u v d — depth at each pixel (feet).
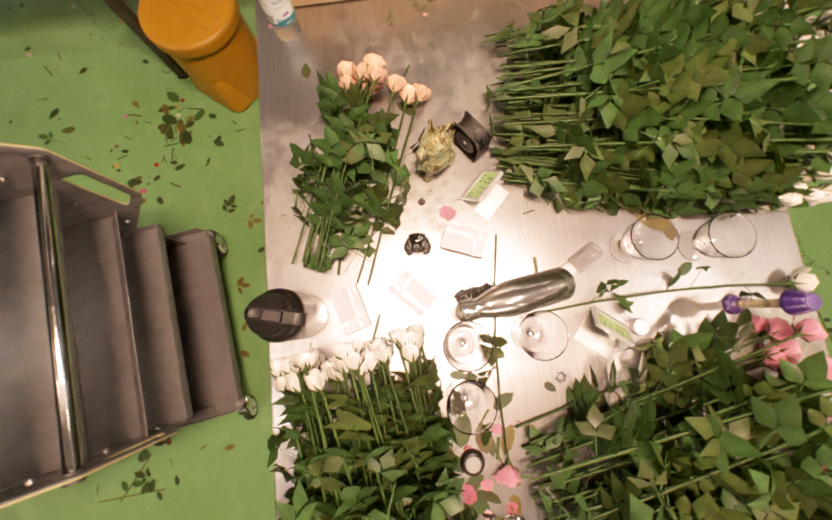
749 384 2.350
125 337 3.405
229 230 5.293
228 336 4.547
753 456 1.790
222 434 4.828
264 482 4.733
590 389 2.291
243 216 5.330
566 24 2.494
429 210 2.640
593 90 2.263
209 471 4.751
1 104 5.604
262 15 2.902
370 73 2.430
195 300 4.719
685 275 2.572
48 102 5.614
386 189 2.479
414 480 2.179
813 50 2.090
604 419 2.031
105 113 5.589
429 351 2.473
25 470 2.575
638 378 2.226
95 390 3.324
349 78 2.592
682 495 1.976
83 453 2.545
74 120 5.567
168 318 3.925
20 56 5.743
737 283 2.565
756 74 2.063
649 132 2.260
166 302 3.953
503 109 2.778
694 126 2.162
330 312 2.513
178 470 4.751
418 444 2.028
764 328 2.387
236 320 5.078
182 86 5.674
